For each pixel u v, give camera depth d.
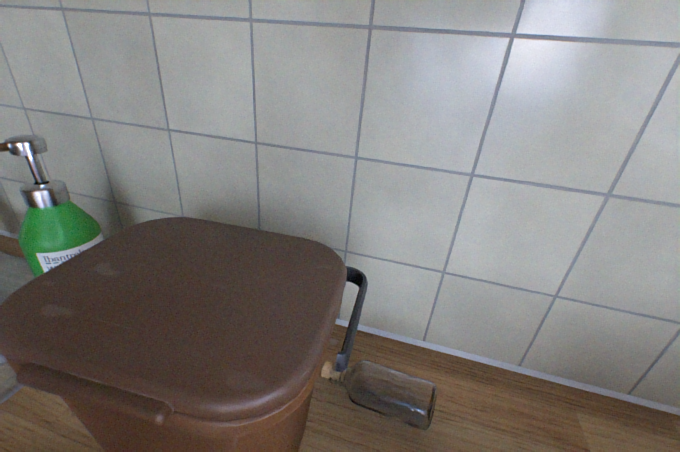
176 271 0.196
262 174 0.333
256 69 0.287
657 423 0.308
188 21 0.285
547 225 0.276
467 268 0.315
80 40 0.323
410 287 0.343
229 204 0.362
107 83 0.337
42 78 0.357
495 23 0.226
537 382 0.339
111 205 0.416
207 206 0.372
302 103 0.289
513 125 0.250
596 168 0.247
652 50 0.209
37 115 0.384
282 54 0.275
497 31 0.227
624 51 0.213
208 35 0.285
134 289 0.179
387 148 0.285
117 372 0.134
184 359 0.142
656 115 0.223
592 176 0.250
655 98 0.220
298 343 0.154
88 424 0.183
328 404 0.302
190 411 0.127
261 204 0.350
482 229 0.293
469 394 0.321
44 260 0.309
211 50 0.291
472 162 0.270
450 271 0.321
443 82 0.251
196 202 0.374
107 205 0.418
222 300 0.176
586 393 0.332
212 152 0.338
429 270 0.327
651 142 0.231
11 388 0.290
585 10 0.210
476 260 0.308
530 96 0.239
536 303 0.311
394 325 0.372
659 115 0.223
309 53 0.269
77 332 0.150
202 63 0.298
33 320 0.155
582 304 0.298
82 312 0.161
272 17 0.264
